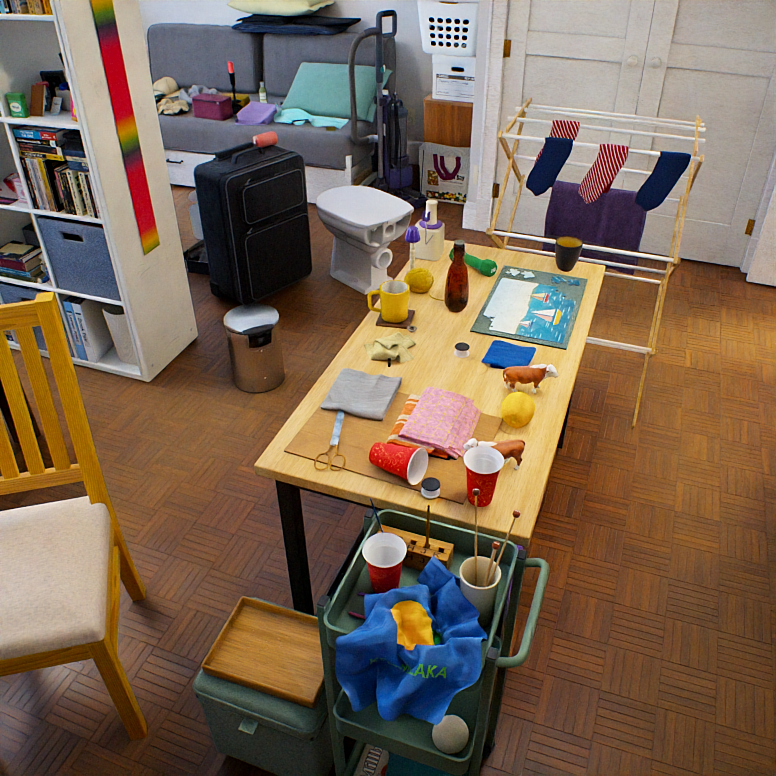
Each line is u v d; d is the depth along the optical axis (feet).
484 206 13.654
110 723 6.089
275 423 9.340
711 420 9.330
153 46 16.570
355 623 4.279
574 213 9.598
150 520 7.992
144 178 8.967
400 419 5.449
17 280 9.847
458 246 6.463
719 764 5.761
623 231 9.536
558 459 8.760
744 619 6.891
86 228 8.794
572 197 9.498
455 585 4.136
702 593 7.147
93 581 5.381
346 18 15.136
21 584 5.257
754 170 11.680
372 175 15.411
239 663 5.230
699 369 10.249
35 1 7.250
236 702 5.070
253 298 11.381
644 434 9.118
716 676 6.408
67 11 7.249
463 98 14.402
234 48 15.927
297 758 5.259
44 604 5.138
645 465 8.659
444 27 13.731
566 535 7.788
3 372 5.477
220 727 5.434
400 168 14.099
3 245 9.904
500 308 6.853
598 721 6.092
